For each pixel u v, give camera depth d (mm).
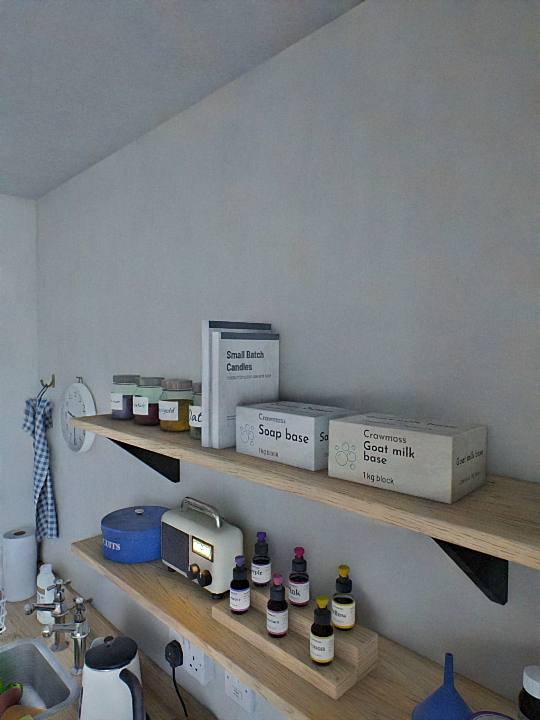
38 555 1943
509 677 649
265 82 961
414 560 747
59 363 1754
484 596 671
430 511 504
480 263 666
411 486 557
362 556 817
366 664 690
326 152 854
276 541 965
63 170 1569
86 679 1077
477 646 679
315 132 871
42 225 1847
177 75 1012
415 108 730
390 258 766
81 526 1644
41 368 1885
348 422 615
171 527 969
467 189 676
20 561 1743
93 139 1330
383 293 777
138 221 1328
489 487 591
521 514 496
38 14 828
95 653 1106
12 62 969
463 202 681
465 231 680
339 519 850
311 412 706
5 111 1174
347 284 827
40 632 1557
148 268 1295
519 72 625
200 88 1063
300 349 908
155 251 1268
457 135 685
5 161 1495
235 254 1037
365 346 804
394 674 693
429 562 729
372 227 789
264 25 852
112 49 924
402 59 744
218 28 861
